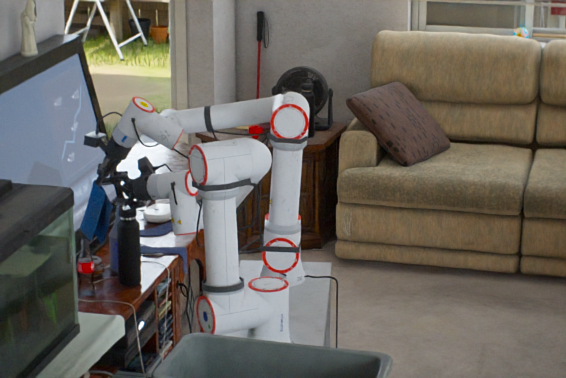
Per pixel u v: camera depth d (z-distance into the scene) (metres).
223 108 4.482
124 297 4.382
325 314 4.379
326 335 4.856
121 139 4.410
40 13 4.837
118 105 9.188
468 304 5.936
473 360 5.398
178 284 4.844
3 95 4.360
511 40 6.600
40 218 3.767
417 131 6.425
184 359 3.350
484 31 7.012
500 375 5.270
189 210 4.206
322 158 6.560
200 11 6.828
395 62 6.672
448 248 6.225
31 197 3.891
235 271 3.938
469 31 7.031
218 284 3.927
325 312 4.395
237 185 3.877
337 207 6.304
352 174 6.240
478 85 6.578
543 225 6.085
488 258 6.187
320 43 7.133
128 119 4.386
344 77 7.154
